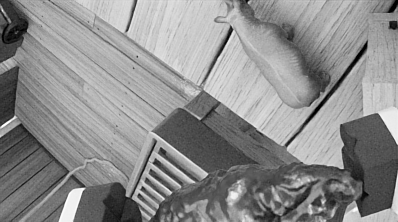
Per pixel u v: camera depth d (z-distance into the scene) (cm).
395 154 5.4
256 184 6.2
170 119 62.5
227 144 63.2
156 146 64.3
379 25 21.4
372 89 12.7
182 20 34.5
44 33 150.4
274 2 28.2
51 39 149.5
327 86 29.5
